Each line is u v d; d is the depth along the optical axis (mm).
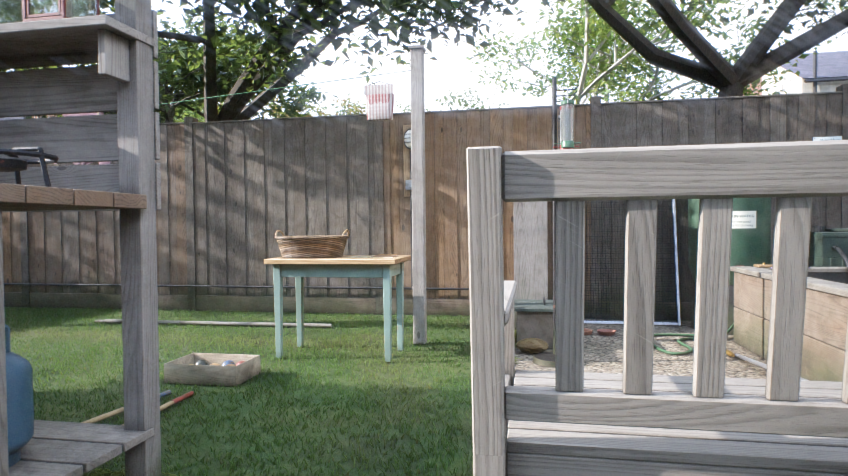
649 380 851
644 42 6660
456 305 4973
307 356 3476
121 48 1584
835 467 842
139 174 1622
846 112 4366
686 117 4591
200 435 2163
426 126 4982
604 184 815
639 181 806
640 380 854
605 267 4576
